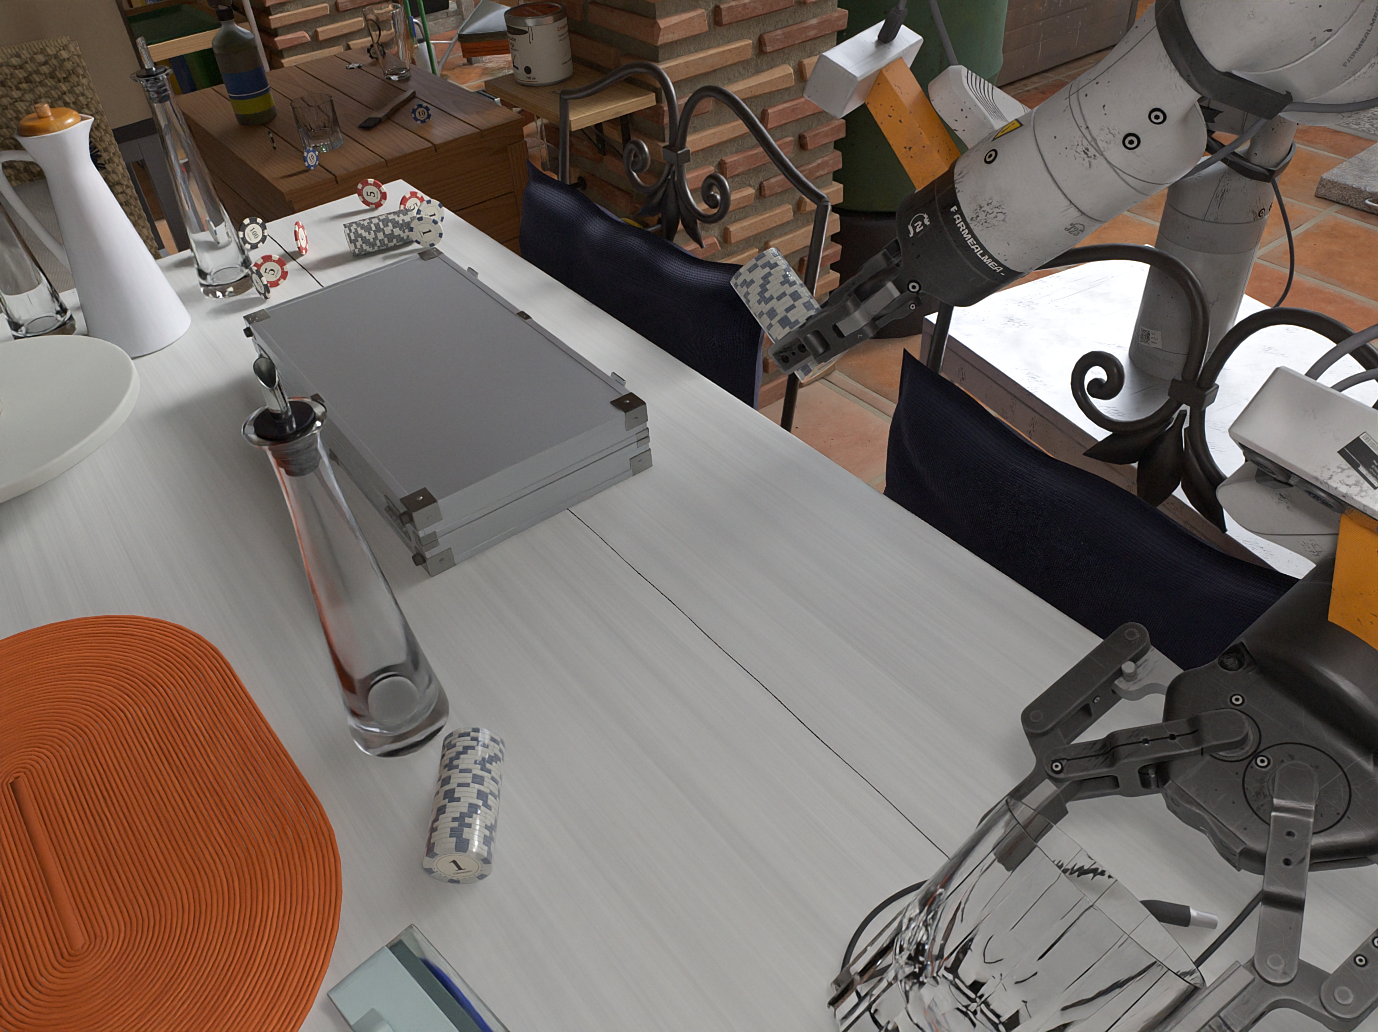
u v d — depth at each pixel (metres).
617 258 1.106
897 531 0.788
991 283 0.557
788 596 0.742
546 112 1.662
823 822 0.599
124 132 1.801
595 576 0.770
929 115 0.553
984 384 1.086
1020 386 1.030
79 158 0.960
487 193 2.093
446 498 0.749
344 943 0.558
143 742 0.669
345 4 3.263
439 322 0.947
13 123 1.450
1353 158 2.955
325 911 0.570
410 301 0.982
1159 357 1.014
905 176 2.206
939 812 0.599
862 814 0.602
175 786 0.641
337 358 0.909
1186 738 0.344
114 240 1.006
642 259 1.081
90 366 0.933
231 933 0.563
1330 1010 0.287
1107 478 0.961
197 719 0.682
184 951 0.556
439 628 0.738
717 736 0.651
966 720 0.649
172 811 0.627
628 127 1.789
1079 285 1.176
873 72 0.527
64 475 0.910
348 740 0.665
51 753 0.667
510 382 0.862
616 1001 0.526
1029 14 3.583
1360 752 0.322
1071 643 0.692
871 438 2.151
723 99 1.013
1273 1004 0.302
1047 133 0.495
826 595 0.740
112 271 1.015
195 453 0.923
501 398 0.844
